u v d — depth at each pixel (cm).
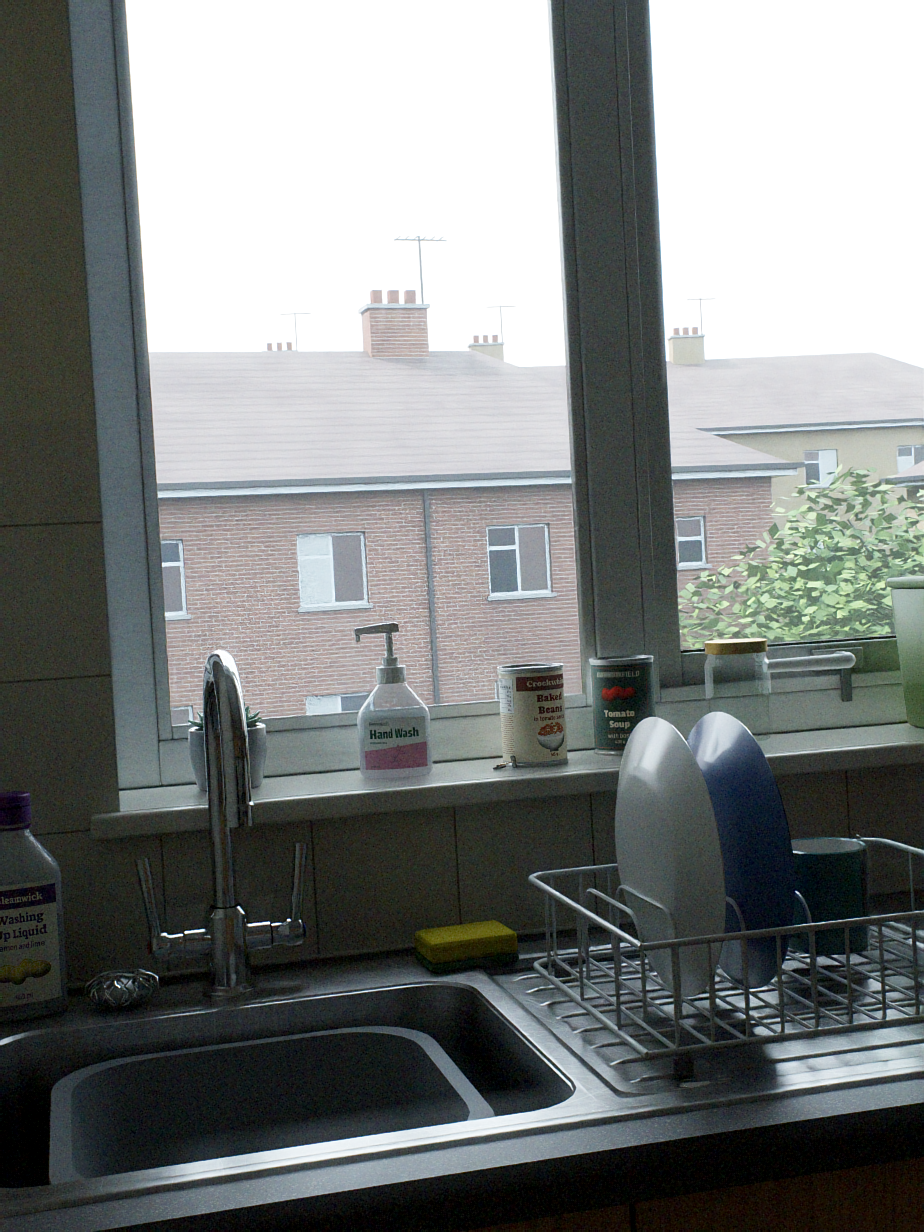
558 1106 110.6
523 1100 127.3
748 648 177.4
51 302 150.7
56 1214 97.3
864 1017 130.0
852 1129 107.2
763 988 139.1
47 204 150.5
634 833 134.0
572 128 181.3
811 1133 106.4
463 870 162.1
